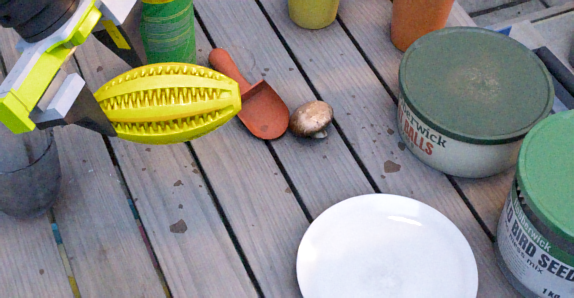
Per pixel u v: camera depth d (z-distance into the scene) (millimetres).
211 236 806
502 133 805
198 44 971
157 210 823
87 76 933
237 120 900
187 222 815
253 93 910
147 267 782
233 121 899
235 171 857
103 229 807
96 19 646
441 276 778
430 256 792
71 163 856
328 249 791
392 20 962
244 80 911
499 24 1887
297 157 871
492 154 826
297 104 917
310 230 792
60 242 1585
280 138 886
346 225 808
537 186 698
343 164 867
